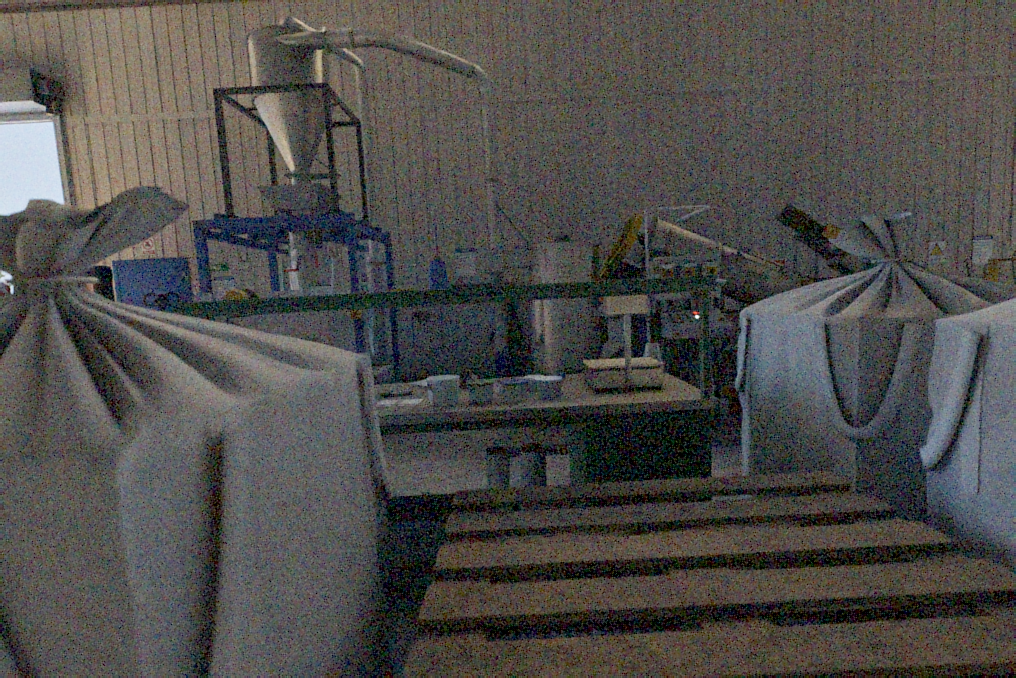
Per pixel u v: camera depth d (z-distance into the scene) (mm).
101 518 477
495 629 1082
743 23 7419
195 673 573
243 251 7705
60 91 7277
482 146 7557
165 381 634
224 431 625
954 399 1234
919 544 1057
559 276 4760
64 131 7524
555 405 1916
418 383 2470
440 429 1920
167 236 7678
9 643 471
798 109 7525
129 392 590
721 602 895
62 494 471
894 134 7581
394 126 7537
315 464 864
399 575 2009
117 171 7583
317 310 1855
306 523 811
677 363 5783
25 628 471
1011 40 7444
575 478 2365
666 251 4885
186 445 565
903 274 1881
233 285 7736
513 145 7567
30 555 468
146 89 7471
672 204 7664
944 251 7733
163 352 705
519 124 7542
